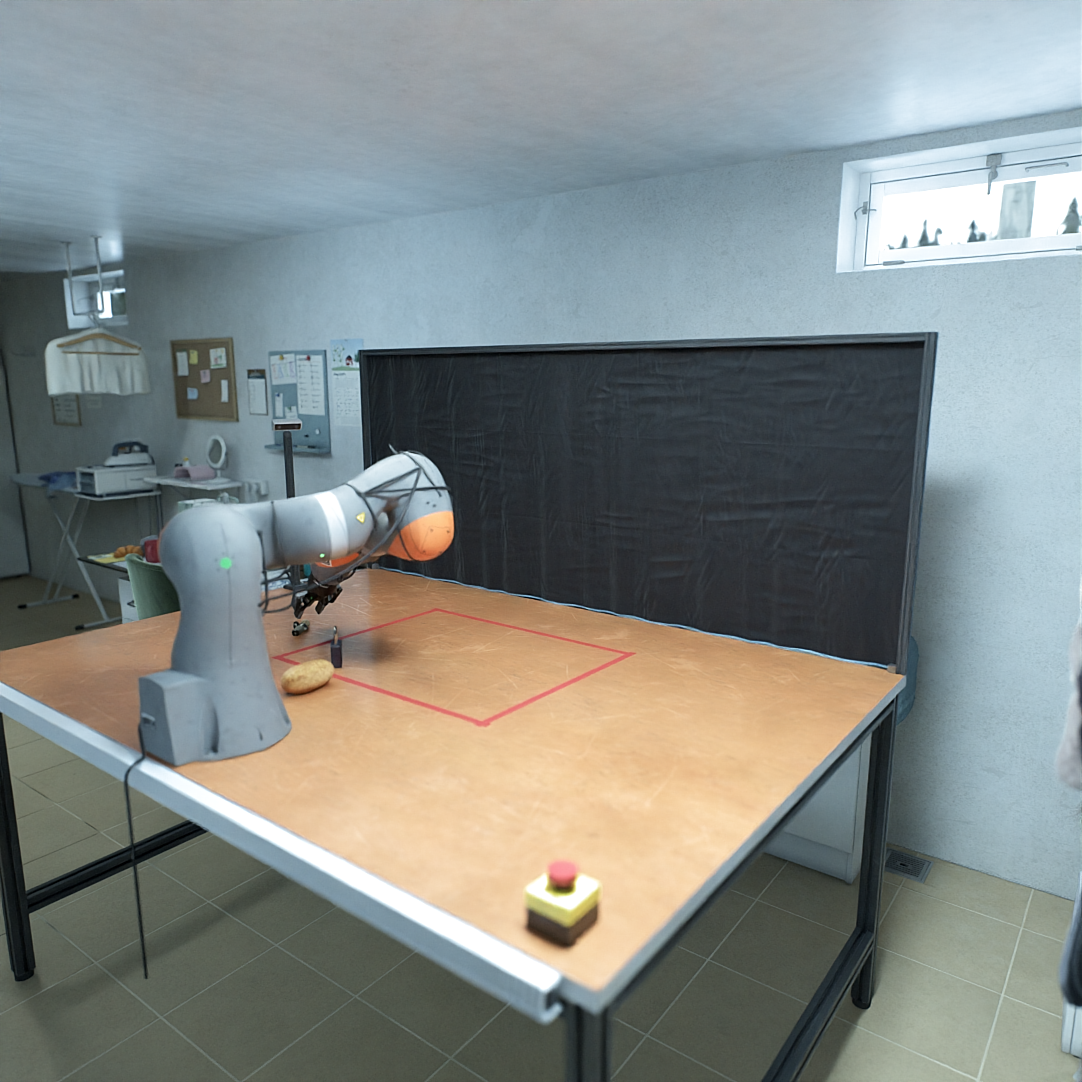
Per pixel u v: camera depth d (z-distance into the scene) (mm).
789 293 2761
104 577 5978
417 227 3686
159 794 1449
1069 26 1714
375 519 1659
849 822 2571
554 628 2307
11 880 2143
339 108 2226
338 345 4108
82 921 2439
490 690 1845
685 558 2280
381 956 2290
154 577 3250
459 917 1066
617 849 1221
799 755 1528
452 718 1692
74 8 1636
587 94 2113
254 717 1542
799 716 1705
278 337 4383
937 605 2640
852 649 2030
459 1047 1979
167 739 1477
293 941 2351
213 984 2186
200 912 2479
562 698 1799
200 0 1598
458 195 3266
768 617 2158
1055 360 2350
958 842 2718
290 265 4235
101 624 5389
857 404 1934
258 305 4440
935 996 2147
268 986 2177
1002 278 2395
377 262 3866
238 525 1494
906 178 2657
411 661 2035
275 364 4413
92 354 4361
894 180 2683
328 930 2397
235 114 2280
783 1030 2033
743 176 2791
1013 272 2377
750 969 2242
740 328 2880
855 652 2028
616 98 2143
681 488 2252
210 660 1499
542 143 2549
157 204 3453
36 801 3131
